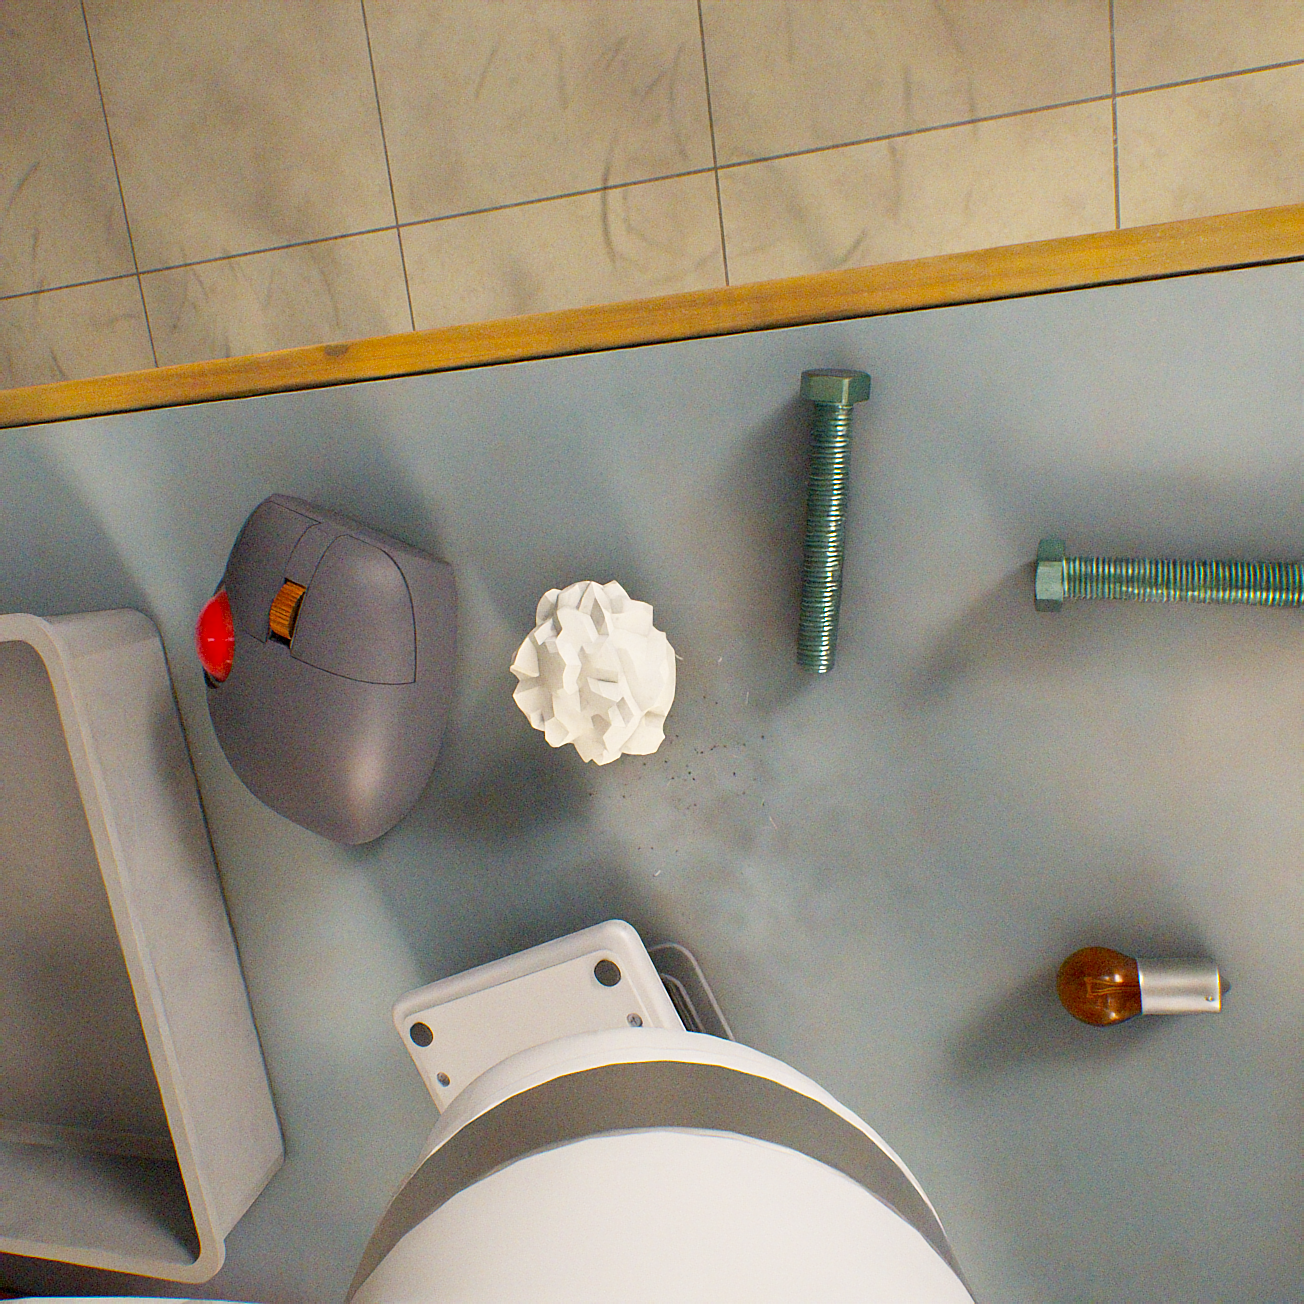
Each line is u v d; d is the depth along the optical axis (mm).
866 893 407
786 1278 105
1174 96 974
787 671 397
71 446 477
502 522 419
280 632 403
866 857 404
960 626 373
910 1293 111
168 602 480
